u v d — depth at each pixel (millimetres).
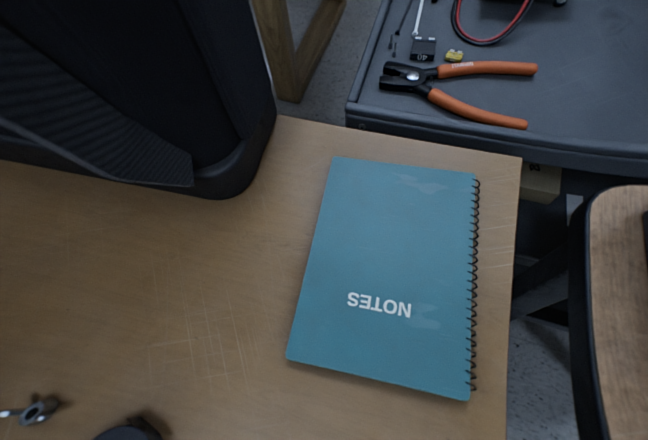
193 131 298
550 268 428
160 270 354
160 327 329
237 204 381
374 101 438
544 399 934
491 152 419
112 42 218
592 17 466
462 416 285
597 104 412
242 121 320
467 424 283
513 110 417
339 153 402
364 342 301
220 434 290
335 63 1502
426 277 322
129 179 270
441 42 472
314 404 294
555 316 574
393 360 294
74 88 241
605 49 444
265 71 345
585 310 298
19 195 401
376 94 442
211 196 372
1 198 400
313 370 305
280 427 289
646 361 280
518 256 629
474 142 412
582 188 683
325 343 302
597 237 321
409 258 330
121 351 323
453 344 296
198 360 315
